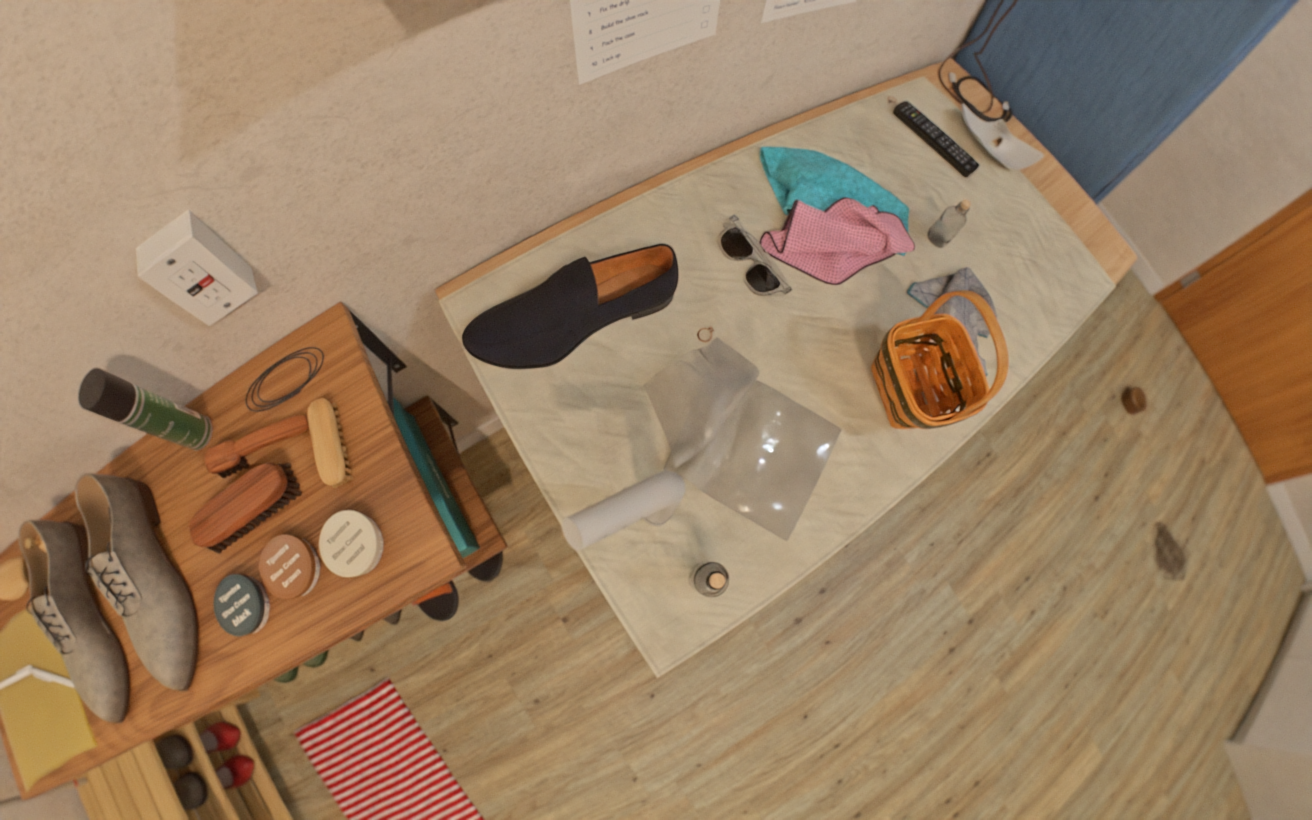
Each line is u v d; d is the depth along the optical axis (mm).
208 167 392
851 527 633
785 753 1146
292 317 631
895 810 1078
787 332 721
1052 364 1523
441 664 1211
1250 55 876
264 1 307
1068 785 1059
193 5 271
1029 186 841
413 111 495
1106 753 1082
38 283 334
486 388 687
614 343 711
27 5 180
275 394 617
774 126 856
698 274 749
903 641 1241
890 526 1348
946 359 666
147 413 478
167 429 515
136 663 483
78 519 541
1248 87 934
